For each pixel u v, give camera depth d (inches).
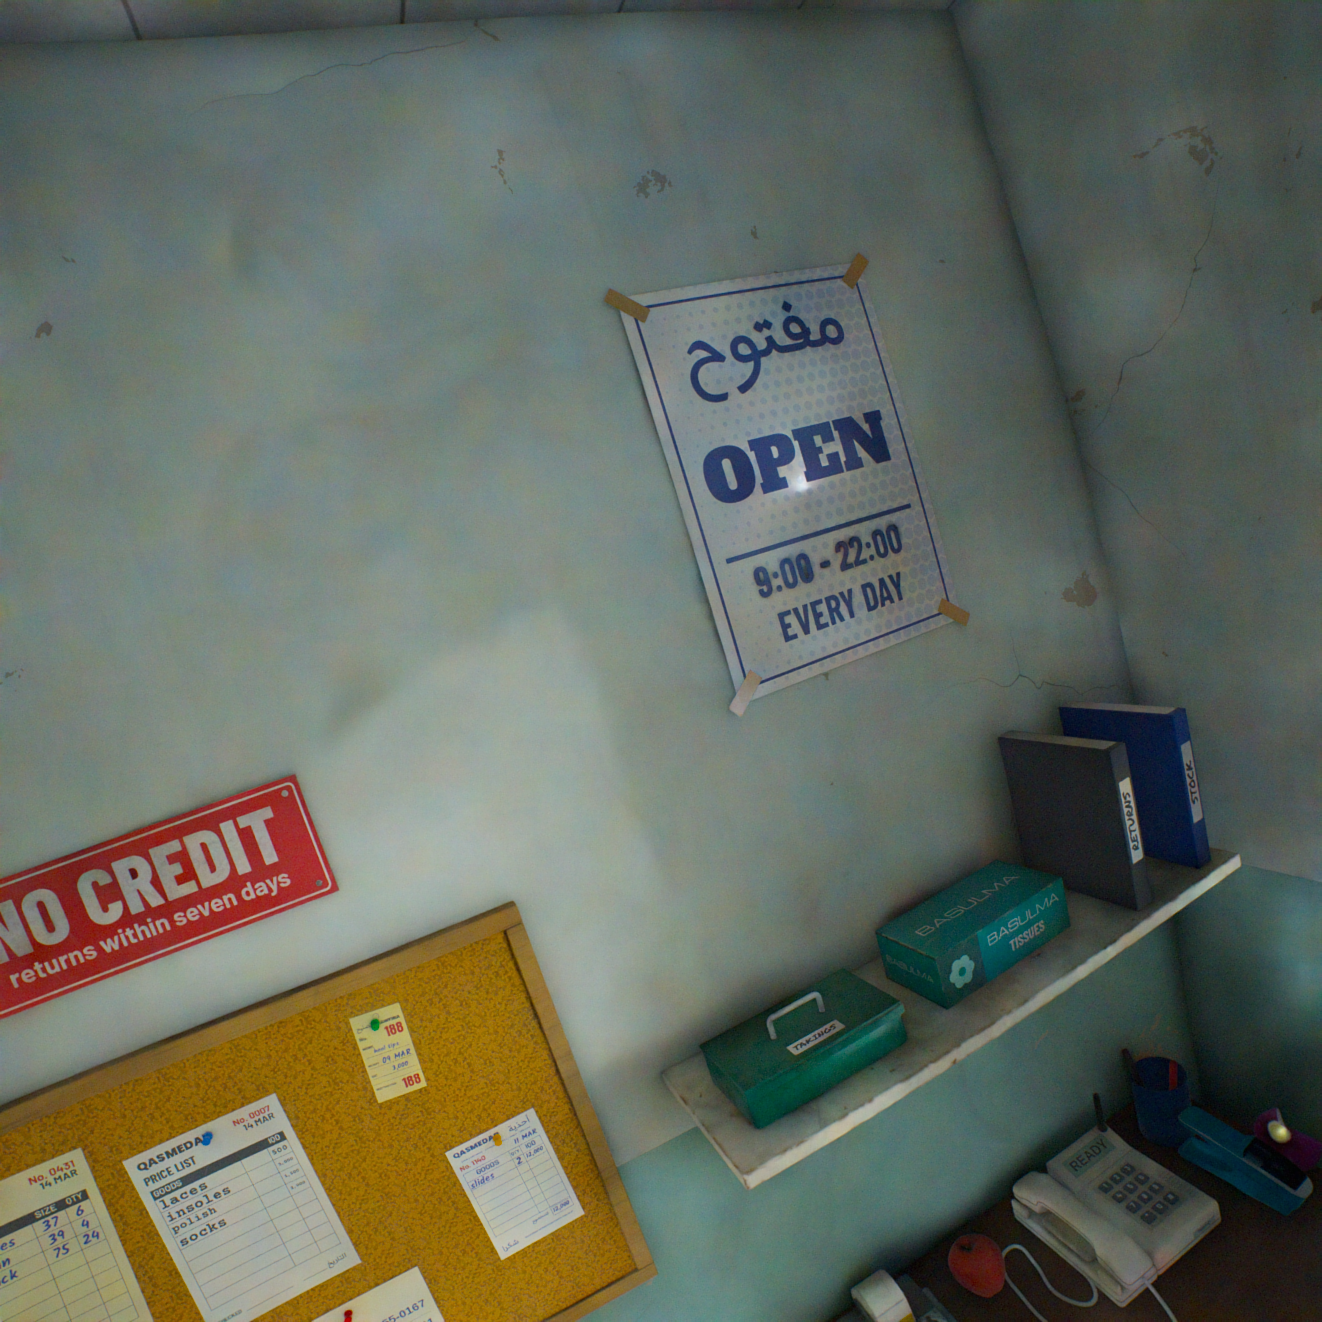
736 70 34.57
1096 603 42.61
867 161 37.08
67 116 25.74
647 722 33.77
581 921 32.98
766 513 35.21
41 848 26.14
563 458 32.30
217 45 27.27
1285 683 35.32
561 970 32.73
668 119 33.48
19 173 25.31
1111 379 38.63
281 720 28.92
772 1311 36.72
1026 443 40.66
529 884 32.22
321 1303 28.97
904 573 37.78
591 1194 32.71
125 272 26.54
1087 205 36.30
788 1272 36.96
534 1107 31.80
